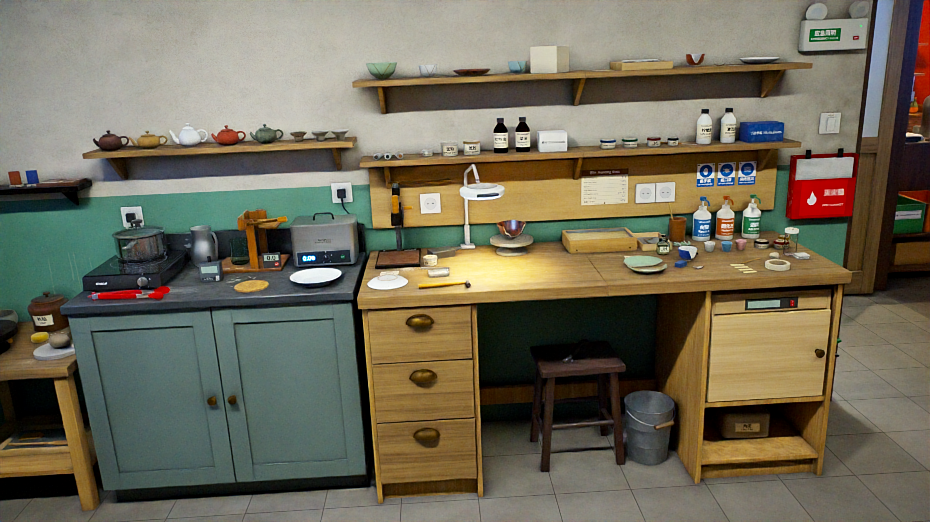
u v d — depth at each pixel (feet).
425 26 9.510
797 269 8.764
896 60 14.478
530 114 9.900
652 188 10.181
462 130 9.915
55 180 9.645
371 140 9.891
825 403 9.191
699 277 8.615
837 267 8.780
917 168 17.387
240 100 9.656
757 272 8.713
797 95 10.011
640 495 9.233
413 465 9.076
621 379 10.938
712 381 9.037
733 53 9.807
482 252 10.008
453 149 9.599
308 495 9.507
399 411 8.856
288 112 9.731
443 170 9.990
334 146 9.331
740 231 10.525
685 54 9.779
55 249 10.094
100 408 8.923
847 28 9.646
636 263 9.167
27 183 9.803
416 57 9.615
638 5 9.571
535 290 8.462
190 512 9.251
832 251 10.684
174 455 9.183
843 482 9.334
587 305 10.729
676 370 9.953
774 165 10.206
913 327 14.071
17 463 9.422
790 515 8.737
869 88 14.655
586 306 10.733
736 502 9.020
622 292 8.524
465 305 8.512
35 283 10.215
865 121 14.841
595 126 9.991
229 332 8.729
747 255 9.397
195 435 9.119
